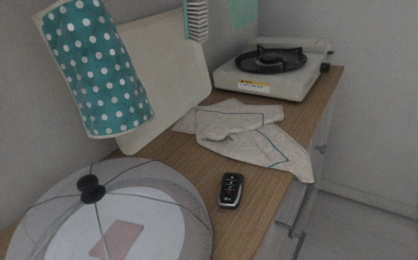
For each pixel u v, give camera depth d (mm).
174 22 676
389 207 1249
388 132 1076
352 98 1085
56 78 457
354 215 1266
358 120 1120
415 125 1005
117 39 334
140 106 365
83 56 313
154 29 622
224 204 410
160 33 639
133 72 360
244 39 1061
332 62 1055
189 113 710
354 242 1148
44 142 464
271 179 466
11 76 398
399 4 844
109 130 342
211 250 356
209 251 346
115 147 609
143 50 600
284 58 796
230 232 383
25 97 421
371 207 1293
